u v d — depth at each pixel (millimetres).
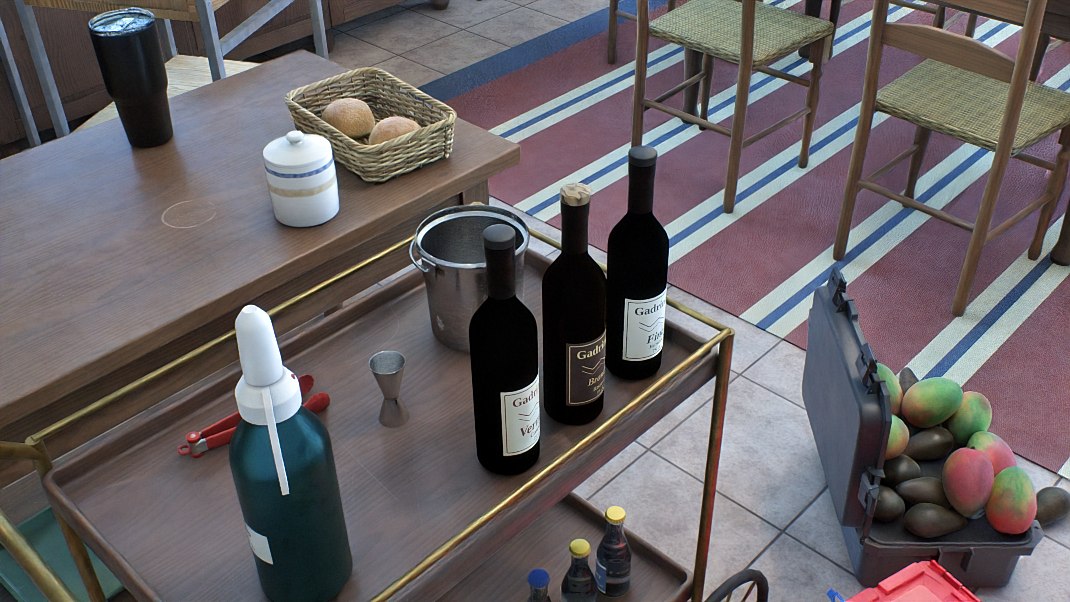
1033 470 2219
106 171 1686
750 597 1970
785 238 2945
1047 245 2893
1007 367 2481
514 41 4122
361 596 1089
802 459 2257
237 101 1886
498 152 1714
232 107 1866
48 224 1559
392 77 1781
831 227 2987
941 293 2723
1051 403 2378
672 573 1657
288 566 1034
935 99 2592
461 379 1364
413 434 1283
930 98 2597
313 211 1523
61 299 1405
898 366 2492
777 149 3364
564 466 1199
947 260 2844
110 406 1406
